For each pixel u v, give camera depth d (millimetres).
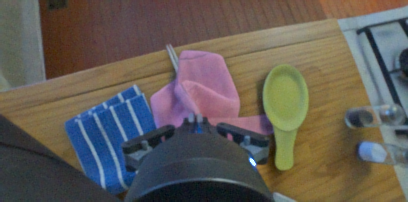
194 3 1370
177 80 300
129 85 309
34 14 1201
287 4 1455
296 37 358
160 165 74
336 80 351
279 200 286
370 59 412
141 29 1292
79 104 295
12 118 279
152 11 1325
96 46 1237
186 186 60
